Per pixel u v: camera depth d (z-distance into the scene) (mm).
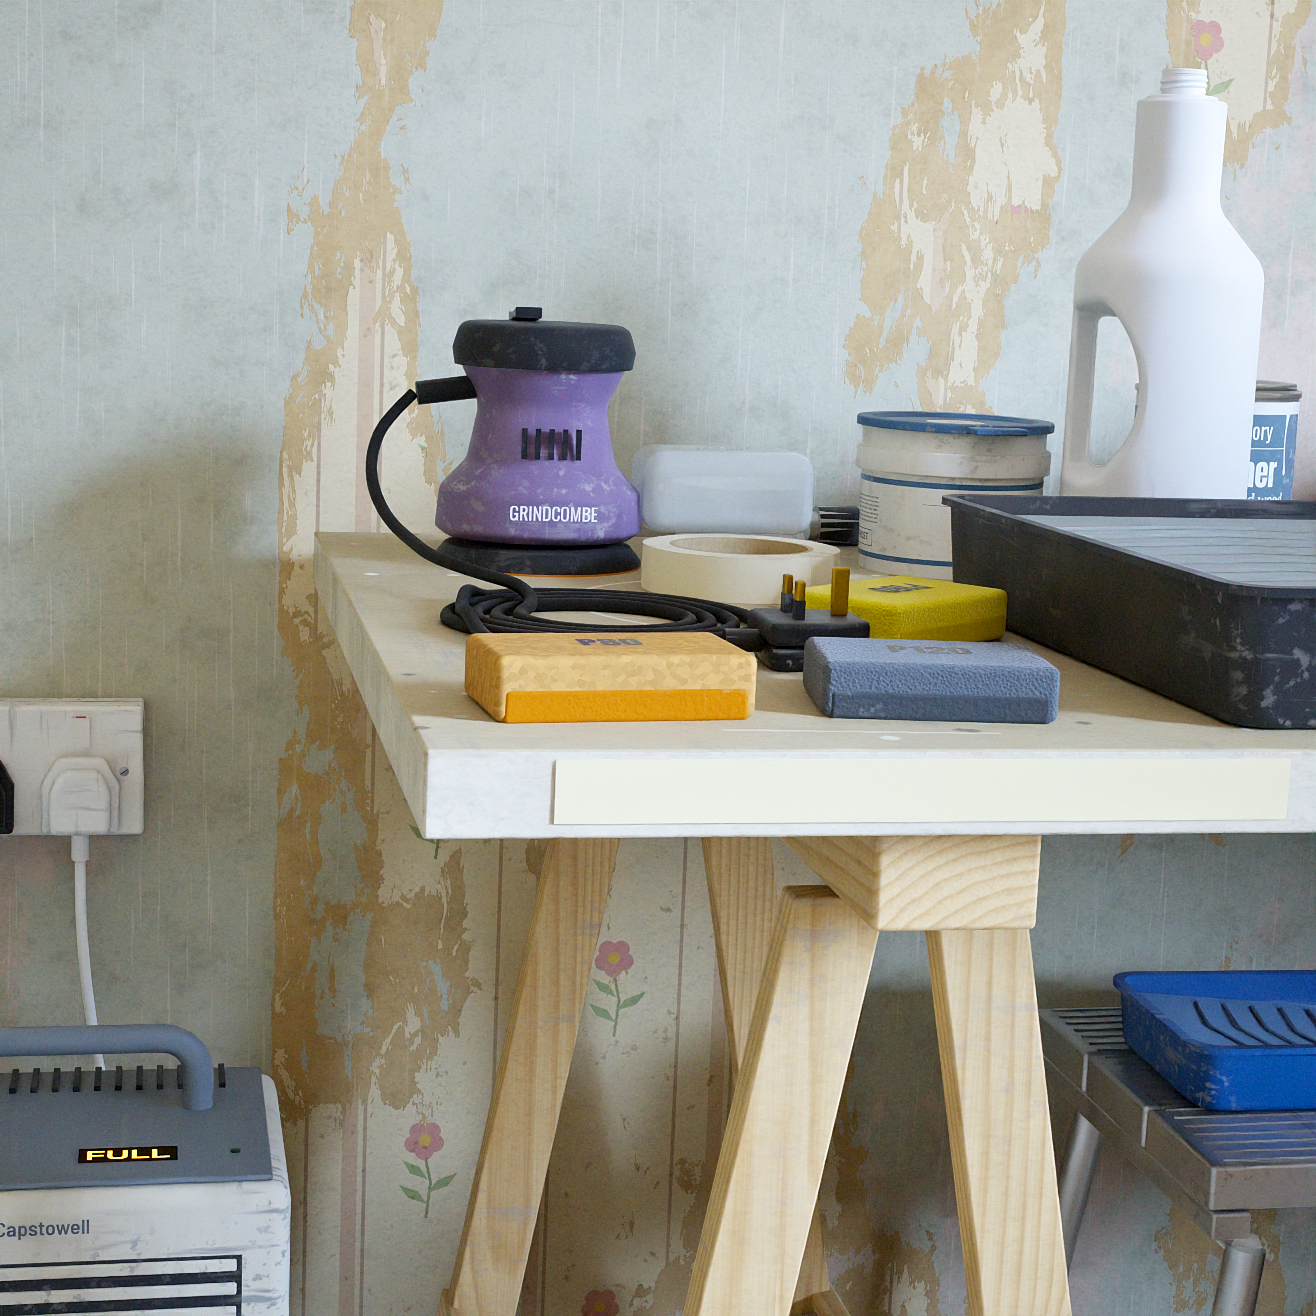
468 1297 1604
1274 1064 1503
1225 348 1399
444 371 1629
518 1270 1607
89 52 1549
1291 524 1390
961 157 1674
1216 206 1417
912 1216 1805
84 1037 1450
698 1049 1749
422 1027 1705
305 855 1667
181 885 1653
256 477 1616
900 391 1694
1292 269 1736
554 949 1574
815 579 1359
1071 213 1696
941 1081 1791
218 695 1636
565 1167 1744
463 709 1003
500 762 926
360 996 1692
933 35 1655
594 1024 1730
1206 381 1398
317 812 1663
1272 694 1023
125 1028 1458
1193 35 1692
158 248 1578
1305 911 1827
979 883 996
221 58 1565
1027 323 1704
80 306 1575
